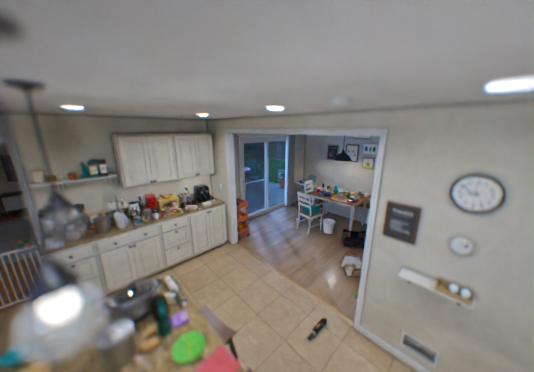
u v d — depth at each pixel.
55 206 0.939
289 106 1.684
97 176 2.856
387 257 1.990
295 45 0.462
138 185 3.108
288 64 0.597
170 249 3.286
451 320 1.706
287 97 1.211
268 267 3.453
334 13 0.334
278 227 4.864
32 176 2.469
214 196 4.333
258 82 0.827
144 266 3.053
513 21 0.356
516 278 1.397
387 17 0.345
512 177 1.331
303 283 3.097
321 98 1.245
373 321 2.215
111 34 0.411
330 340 2.261
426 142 1.618
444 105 1.504
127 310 1.397
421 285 1.687
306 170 6.560
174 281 1.861
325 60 0.561
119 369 1.179
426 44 0.454
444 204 1.605
